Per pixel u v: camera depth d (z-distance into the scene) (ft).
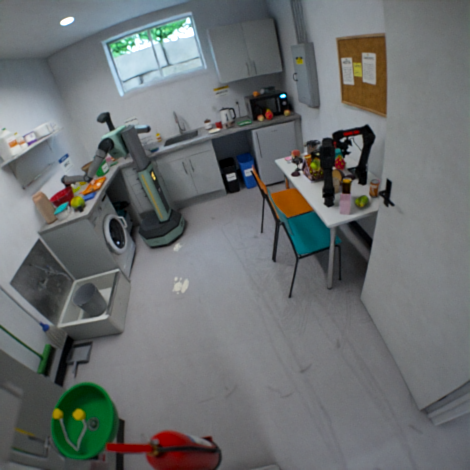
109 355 5.853
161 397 4.772
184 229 9.879
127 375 5.316
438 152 2.277
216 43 7.981
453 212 2.276
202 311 6.566
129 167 9.495
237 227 9.229
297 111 9.609
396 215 3.512
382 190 3.569
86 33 7.017
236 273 7.435
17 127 5.836
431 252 2.821
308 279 6.657
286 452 3.468
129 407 4.626
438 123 2.128
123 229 8.574
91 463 1.615
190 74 9.376
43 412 2.542
